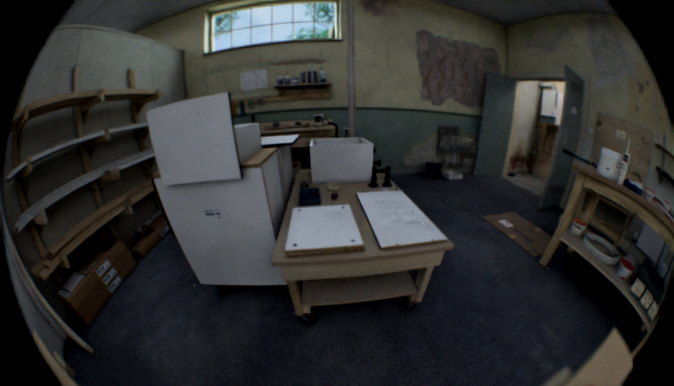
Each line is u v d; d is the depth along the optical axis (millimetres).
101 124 1110
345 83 2769
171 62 1988
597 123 1301
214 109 636
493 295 1076
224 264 994
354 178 1511
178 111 614
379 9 2259
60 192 649
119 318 790
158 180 748
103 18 847
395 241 806
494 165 3361
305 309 933
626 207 520
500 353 712
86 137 796
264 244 958
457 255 1488
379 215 1010
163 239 1690
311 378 722
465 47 2571
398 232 866
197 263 977
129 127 1257
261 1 2106
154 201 1984
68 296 533
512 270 1249
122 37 994
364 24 2368
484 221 1945
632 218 936
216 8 1989
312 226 893
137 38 1220
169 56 1908
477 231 1781
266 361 785
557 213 1996
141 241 1488
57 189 635
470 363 710
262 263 1011
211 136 678
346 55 2577
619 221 1152
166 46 1774
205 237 907
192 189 791
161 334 800
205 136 675
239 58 2409
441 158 3462
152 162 1890
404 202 1143
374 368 765
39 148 428
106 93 898
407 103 2980
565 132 1615
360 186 1443
